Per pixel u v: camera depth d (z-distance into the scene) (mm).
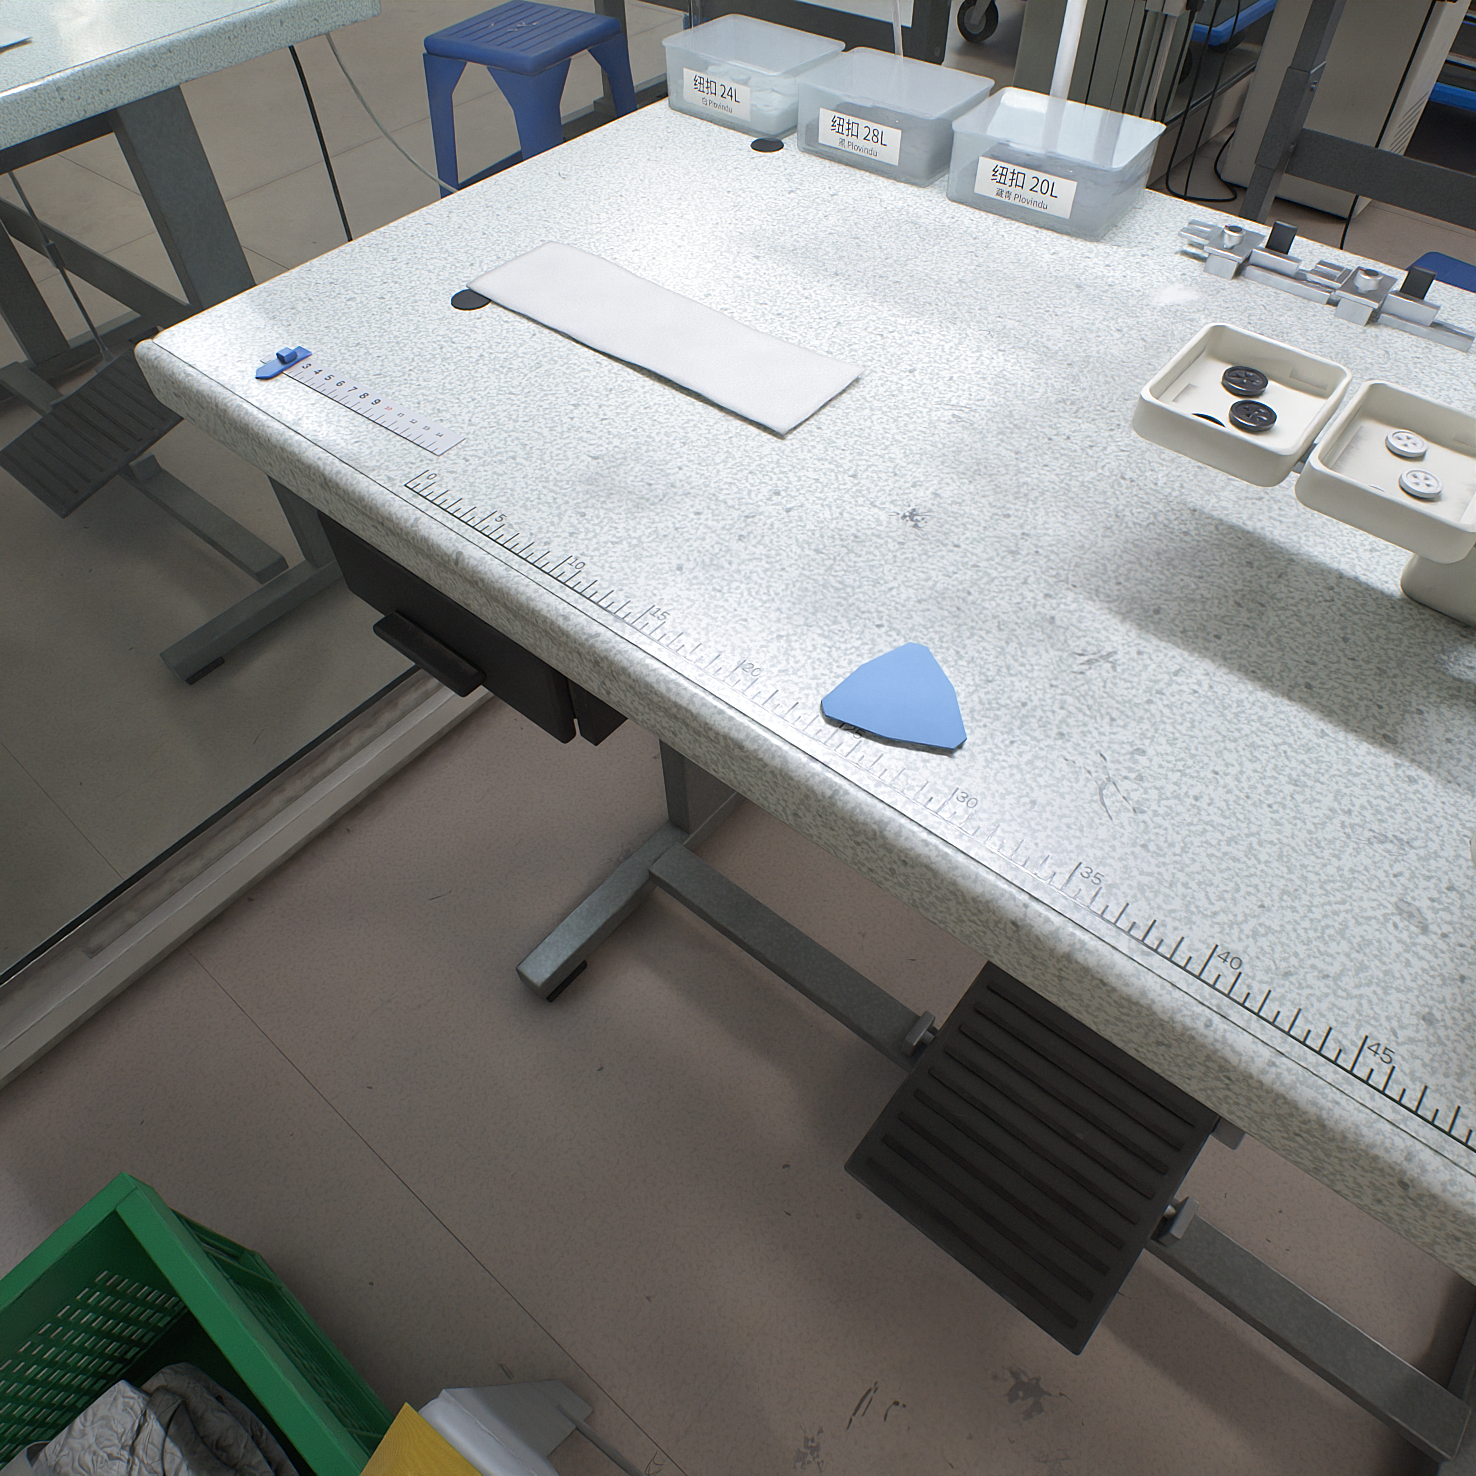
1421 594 411
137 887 1072
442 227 647
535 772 1317
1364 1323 907
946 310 571
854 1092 1052
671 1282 943
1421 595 412
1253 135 2255
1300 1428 857
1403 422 388
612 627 418
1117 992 321
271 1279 915
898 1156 930
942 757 374
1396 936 326
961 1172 916
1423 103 2206
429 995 1126
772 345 547
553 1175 1005
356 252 628
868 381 527
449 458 492
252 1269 899
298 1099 1055
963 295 582
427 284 600
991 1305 926
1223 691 392
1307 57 1608
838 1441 861
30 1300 703
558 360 545
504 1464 494
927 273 598
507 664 493
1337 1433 854
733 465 485
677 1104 1048
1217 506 461
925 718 379
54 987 1050
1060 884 340
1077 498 466
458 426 508
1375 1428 855
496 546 451
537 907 1194
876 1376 892
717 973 1138
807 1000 1117
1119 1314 918
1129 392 519
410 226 649
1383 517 346
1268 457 360
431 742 1343
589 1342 912
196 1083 1066
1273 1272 874
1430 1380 818
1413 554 412
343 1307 931
